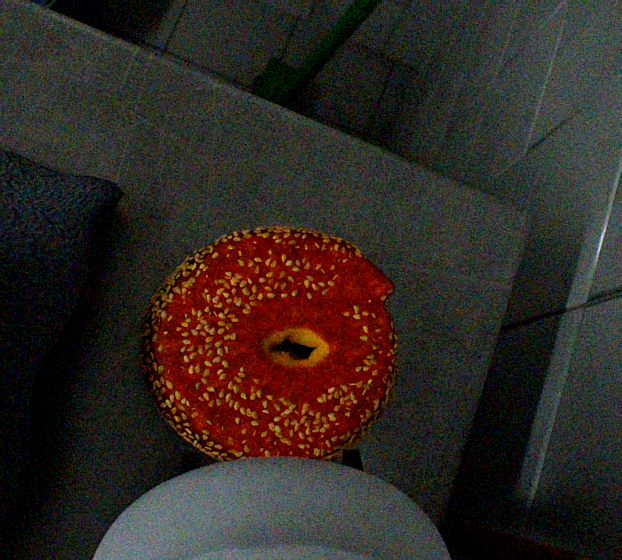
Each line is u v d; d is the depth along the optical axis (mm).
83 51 295
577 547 294
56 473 263
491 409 429
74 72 293
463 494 421
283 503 132
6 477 210
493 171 615
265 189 297
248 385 247
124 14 1338
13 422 215
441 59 1123
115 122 292
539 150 523
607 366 324
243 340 249
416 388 291
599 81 464
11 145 283
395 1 1254
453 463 289
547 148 508
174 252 285
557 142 494
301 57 1382
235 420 244
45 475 262
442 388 293
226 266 253
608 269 357
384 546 126
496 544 288
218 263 252
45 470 262
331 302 257
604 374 324
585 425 323
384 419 287
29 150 284
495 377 442
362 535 127
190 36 1352
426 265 302
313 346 266
